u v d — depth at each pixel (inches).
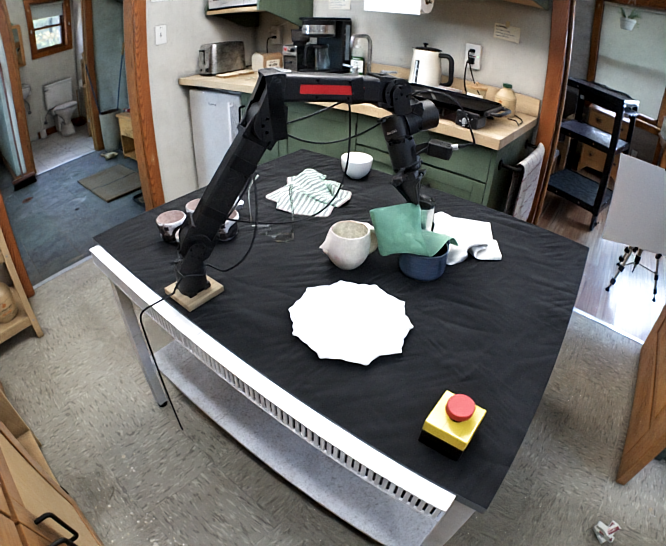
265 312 30.82
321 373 26.07
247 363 26.69
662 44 110.84
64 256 86.89
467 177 53.87
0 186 128.70
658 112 124.25
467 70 67.31
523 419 22.67
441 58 69.39
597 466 45.10
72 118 197.58
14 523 16.36
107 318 70.20
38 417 49.65
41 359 59.74
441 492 19.11
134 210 106.30
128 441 49.53
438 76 65.12
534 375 25.65
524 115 62.17
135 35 70.09
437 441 20.74
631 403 53.74
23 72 158.10
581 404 55.32
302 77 25.43
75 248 89.90
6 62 102.27
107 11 125.16
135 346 47.63
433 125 31.10
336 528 41.69
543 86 59.29
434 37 68.04
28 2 141.90
